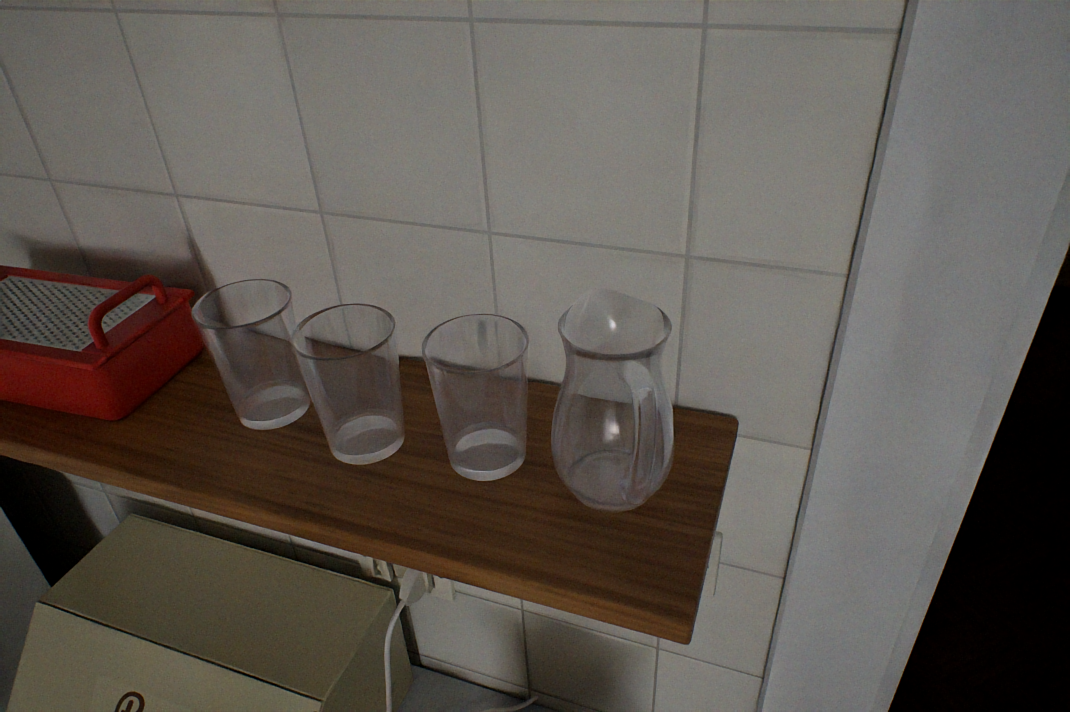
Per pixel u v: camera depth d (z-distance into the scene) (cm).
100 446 58.7
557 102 49.8
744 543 65.7
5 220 76.6
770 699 73.4
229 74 57.5
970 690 183.0
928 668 188.1
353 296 65.7
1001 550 217.3
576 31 46.8
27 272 70.5
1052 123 40.0
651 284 54.8
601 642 80.9
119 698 80.1
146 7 56.7
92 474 57.7
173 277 72.5
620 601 44.8
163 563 89.0
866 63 42.3
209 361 67.9
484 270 59.3
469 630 88.6
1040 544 218.5
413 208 58.4
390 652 86.6
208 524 96.1
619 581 46.0
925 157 42.3
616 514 50.5
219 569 87.8
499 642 87.8
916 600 61.0
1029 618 198.6
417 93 52.9
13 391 62.5
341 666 76.8
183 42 57.3
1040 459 247.1
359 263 63.4
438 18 49.4
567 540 48.8
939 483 54.5
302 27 53.2
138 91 61.4
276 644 79.2
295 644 79.1
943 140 41.5
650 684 82.0
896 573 60.3
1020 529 223.4
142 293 66.4
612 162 50.7
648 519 50.0
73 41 60.9
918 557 58.6
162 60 58.9
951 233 44.4
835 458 55.4
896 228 44.9
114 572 88.2
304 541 90.4
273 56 55.3
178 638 80.3
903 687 184.3
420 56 51.3
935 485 54.7
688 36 44.8
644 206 51.7
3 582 91.4
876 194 44.3
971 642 193.5
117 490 99.5
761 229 49.7
